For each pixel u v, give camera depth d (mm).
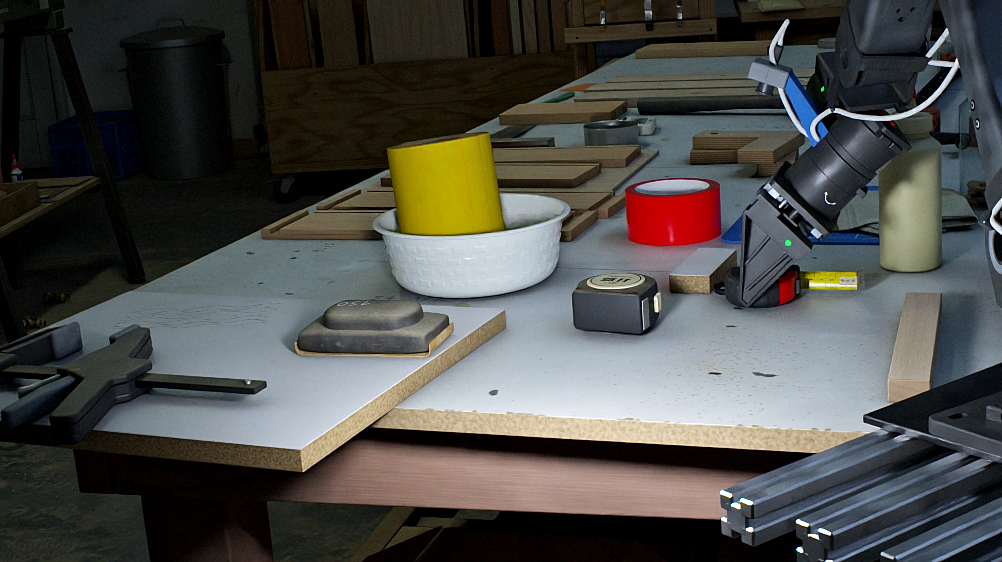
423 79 5797
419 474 1327
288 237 1921
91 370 1280
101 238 5622
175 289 1714
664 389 1261
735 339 1378
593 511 1291
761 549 2057
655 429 1191
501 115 2676
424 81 5798
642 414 1207
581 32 4627
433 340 1338
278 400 1248
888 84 1419
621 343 1393
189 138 6662
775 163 2069
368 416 1227
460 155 1556
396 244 1579
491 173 1589
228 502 1443
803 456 1228
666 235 1735
